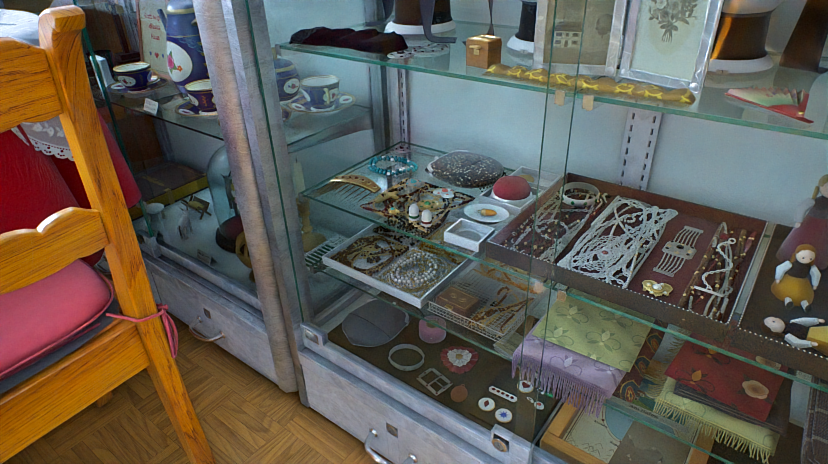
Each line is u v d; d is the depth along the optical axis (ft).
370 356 3.522
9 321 2.324
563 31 2.048
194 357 4.395
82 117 1.975
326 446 3.625
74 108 1.940
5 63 1.747
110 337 2.452
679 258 2.476
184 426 2.852
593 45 2.042
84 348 2.395
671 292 2.266
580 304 2.895
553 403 3.119
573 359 2.575
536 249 2.545
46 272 2.087
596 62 2.068
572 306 2.883
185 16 3.932
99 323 2.438
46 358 2.320
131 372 2.585
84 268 2.686
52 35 1.755
